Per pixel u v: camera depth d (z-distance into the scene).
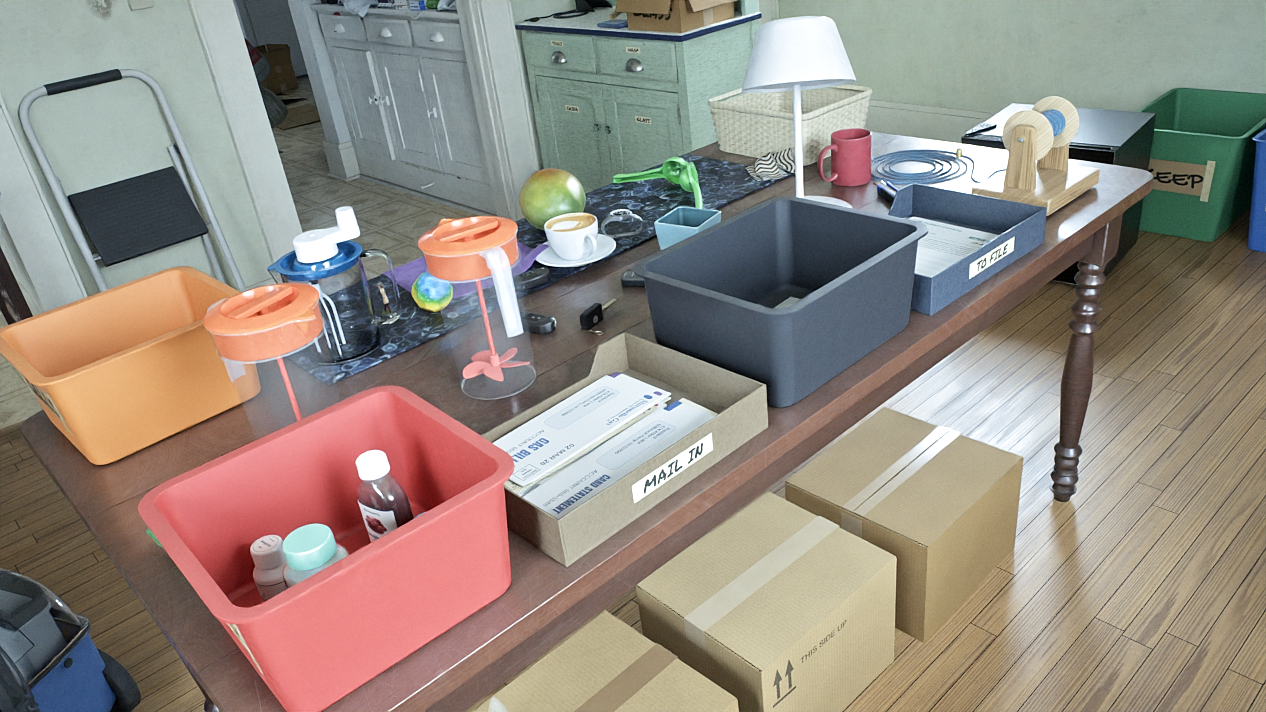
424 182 4.679
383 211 4.593
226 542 0.993
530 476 1.120
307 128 6.358
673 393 1.277
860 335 1.280
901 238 1.341
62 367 1.420
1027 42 3.996
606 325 1.491
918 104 4.489
